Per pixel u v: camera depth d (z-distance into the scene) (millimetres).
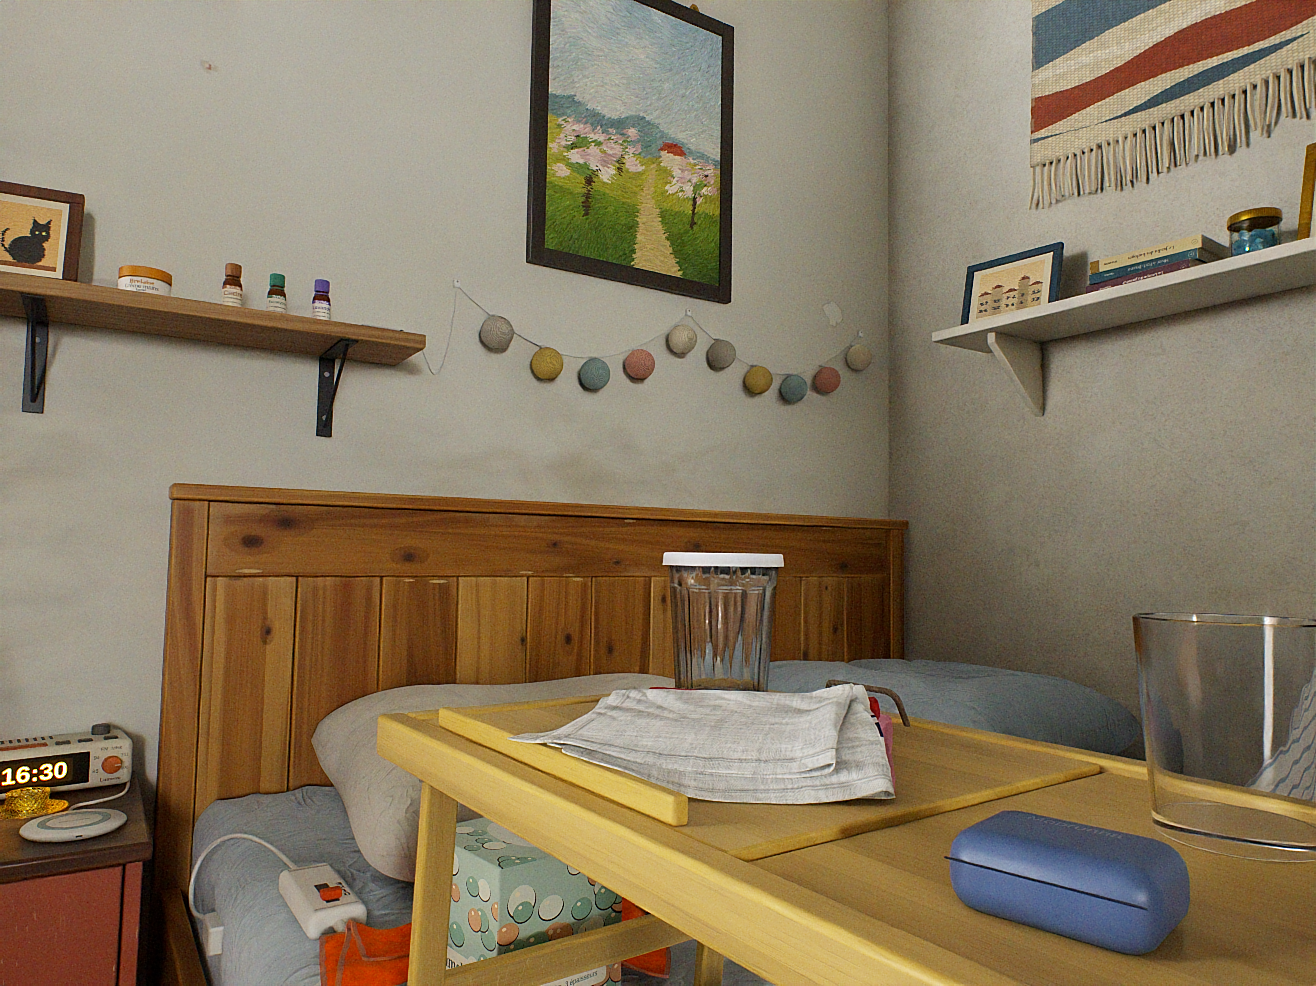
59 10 1247
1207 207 1531
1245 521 1456
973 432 1914
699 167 1830
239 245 1360
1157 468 1580
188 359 1314
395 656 1410
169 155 1313
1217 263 1342
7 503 1188
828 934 252
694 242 1814
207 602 1269
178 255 1314
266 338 1298
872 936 246
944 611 1954
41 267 1153
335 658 1361
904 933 248
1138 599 1597
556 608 1568
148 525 1276
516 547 1526
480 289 1570
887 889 297
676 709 516
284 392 1385
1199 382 1527
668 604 1697
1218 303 1497
